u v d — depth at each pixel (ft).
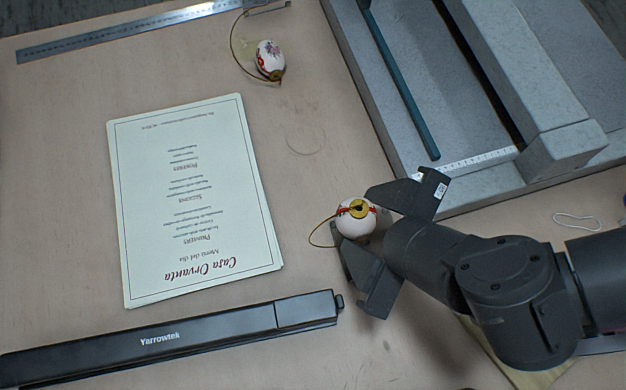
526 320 0.850
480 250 0.971
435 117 2.046
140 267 1.904
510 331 0.875
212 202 2.029
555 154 1.703
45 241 1.972
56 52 2.395
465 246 1.020
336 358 1.783
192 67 2.368
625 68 2.169
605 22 6.631
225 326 1.697
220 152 2.134
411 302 1.875
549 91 1.822
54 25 6.534
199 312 1.852
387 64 2.138
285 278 1.913
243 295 1.882
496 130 2.020
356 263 1.464
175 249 1.937
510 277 0.854
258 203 2.028
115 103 2.272
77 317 1.840
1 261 1.934
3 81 2.323
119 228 1.975
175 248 1.939
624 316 0.786
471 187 1.914
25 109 2.253
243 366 1.769
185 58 2.393
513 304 0.839
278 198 2.064
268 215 2.005
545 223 2.024
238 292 1.887
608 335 1.354
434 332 1.827
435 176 1.318
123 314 1.847
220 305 1.864
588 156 1.793
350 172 2.122
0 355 1.626
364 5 2.230
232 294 1.883
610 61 2.185
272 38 2.453
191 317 1.710
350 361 1.779
